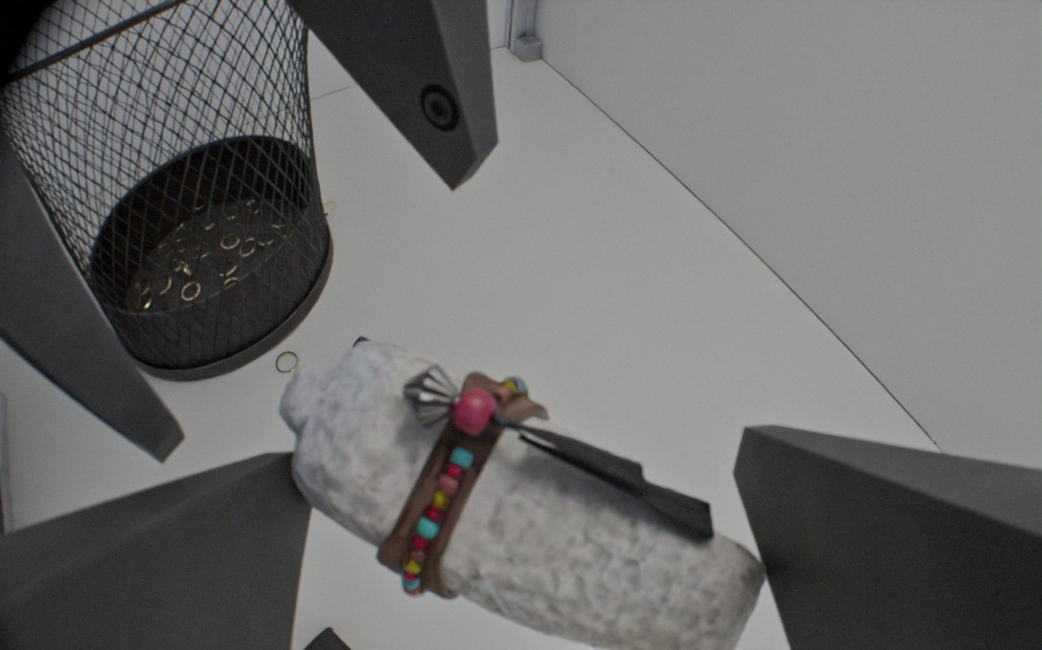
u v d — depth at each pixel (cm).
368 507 7.9
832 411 55.7
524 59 79.2
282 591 7.6
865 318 56.9
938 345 51.4
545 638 40.6
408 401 7.5
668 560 8.4
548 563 8.1
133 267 48.1
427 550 7.9
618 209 65.0
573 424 50.2
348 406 8.0
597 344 54.9
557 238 61.1
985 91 37.9
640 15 61.8
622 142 71.9
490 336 53.3
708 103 60.5
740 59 54.4
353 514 7.9
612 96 72.3
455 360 51.3
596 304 57.3
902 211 48.6
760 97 54.9
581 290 57.9
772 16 49.1
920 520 5.4
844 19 43.9
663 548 8.4
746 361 56.9
